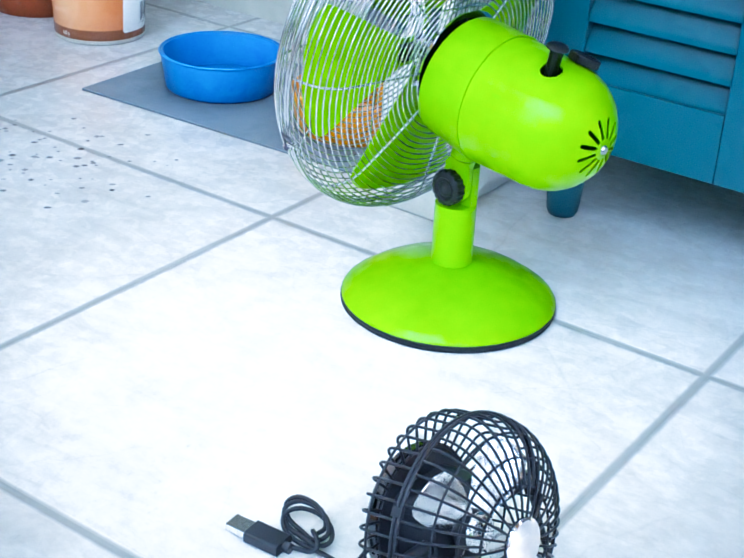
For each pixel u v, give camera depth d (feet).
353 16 3.126
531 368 3.274
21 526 2.611
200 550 2.578
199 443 2.902
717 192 4.363
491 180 4.228
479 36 3.145
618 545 2.667
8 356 3.181
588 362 3.317
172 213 3.967
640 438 3.022
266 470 2.827
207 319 3.400
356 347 3.316
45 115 4.636
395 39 3.085
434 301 3.373
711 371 3.312
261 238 3.848
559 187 3.113
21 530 2.600
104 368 3.157
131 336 3.300
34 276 3.555
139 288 3.529
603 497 2.810
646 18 3.589
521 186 4.312
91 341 3.267
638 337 3.448
